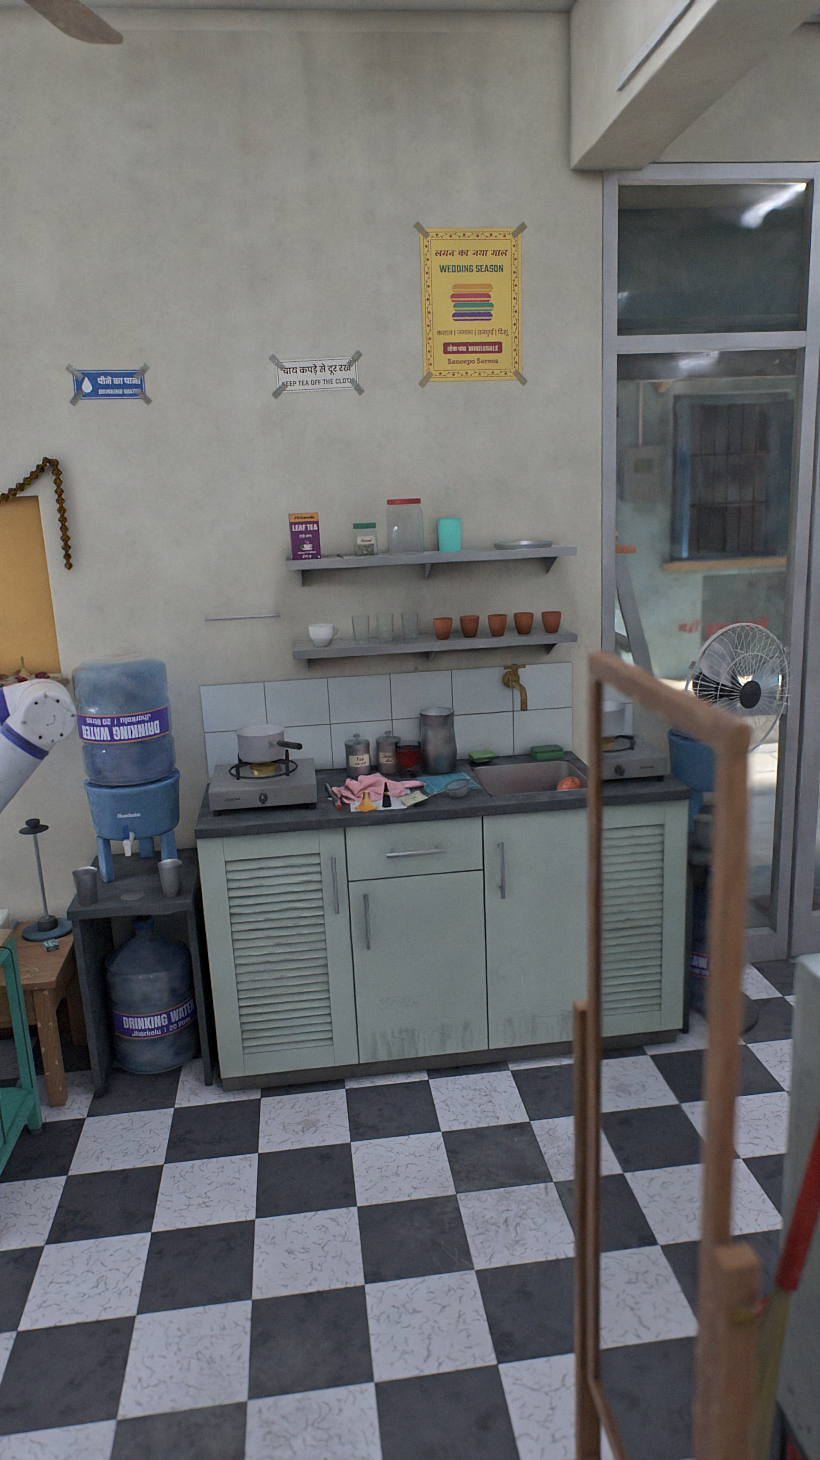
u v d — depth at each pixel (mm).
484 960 2879
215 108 2704
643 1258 1274
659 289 3556
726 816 908
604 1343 1498
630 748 1182
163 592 2990
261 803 2755
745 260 3569
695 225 3525
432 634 3111
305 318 2859
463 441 2996
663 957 1120
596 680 1287
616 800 1250
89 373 2820
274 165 2755
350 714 3146
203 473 2924
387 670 3134
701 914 1000
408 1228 2352
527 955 2892
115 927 3222
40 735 2178
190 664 3052
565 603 3155
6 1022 2811
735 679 2932
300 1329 2081
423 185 2815
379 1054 2908
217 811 2751
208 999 3012
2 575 3035
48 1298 2191
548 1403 1889
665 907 1102
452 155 2806
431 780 2997
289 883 2759
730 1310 983
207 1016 2955
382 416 2950
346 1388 1939
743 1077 2884
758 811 5670
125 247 2757
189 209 2755
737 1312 978
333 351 2890
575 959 2915
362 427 2950
